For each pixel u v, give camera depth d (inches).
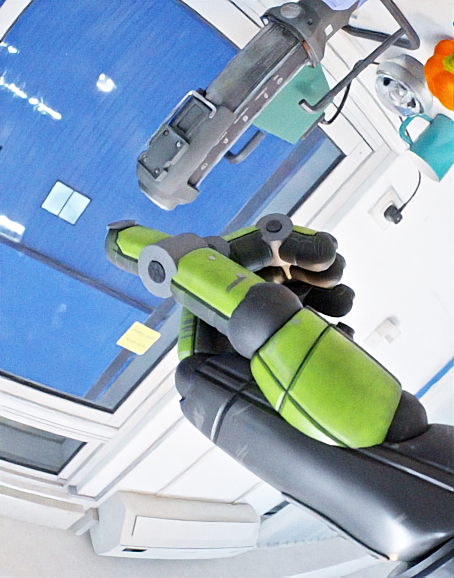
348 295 6.54
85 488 47.71
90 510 50.58
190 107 11.34
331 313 6.61
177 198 12.75
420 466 3.39
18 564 38.94
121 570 50.99
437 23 13.79
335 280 6.23
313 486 3.83
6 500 42.08
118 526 46.72
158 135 11.66
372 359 4.12
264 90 11.67
